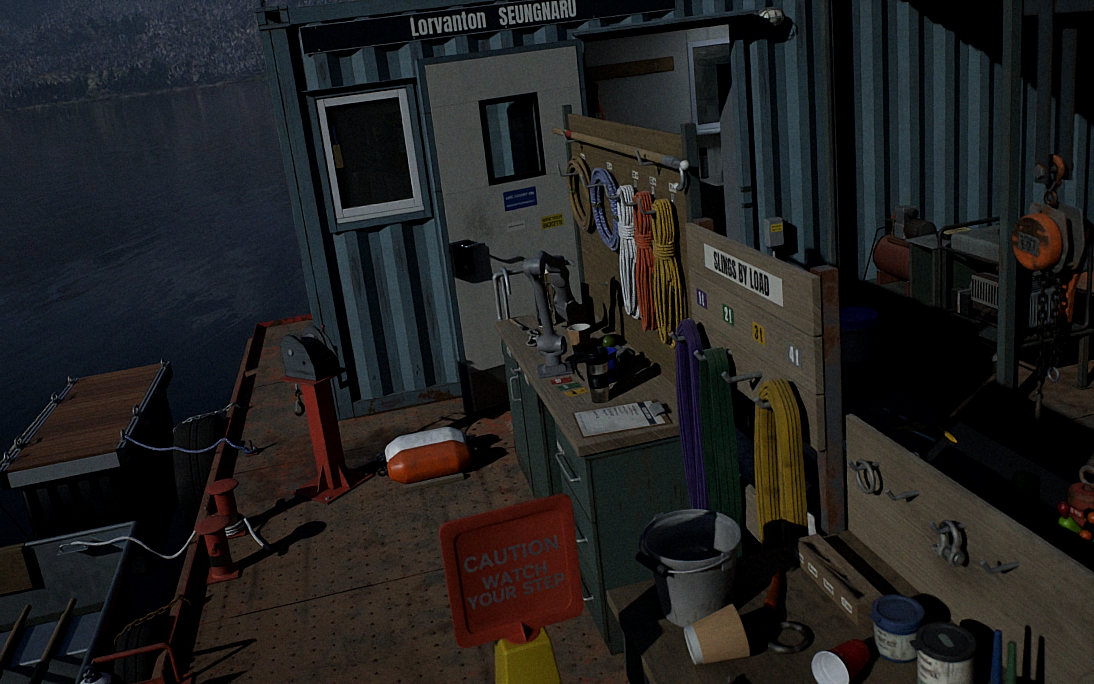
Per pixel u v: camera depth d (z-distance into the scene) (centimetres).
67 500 613.1
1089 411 465.8
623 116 819.6
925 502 192.0
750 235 613.7
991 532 171.8
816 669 176.6
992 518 170.8
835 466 227.9
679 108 829.8
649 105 822.8
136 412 661.7
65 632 435.8
